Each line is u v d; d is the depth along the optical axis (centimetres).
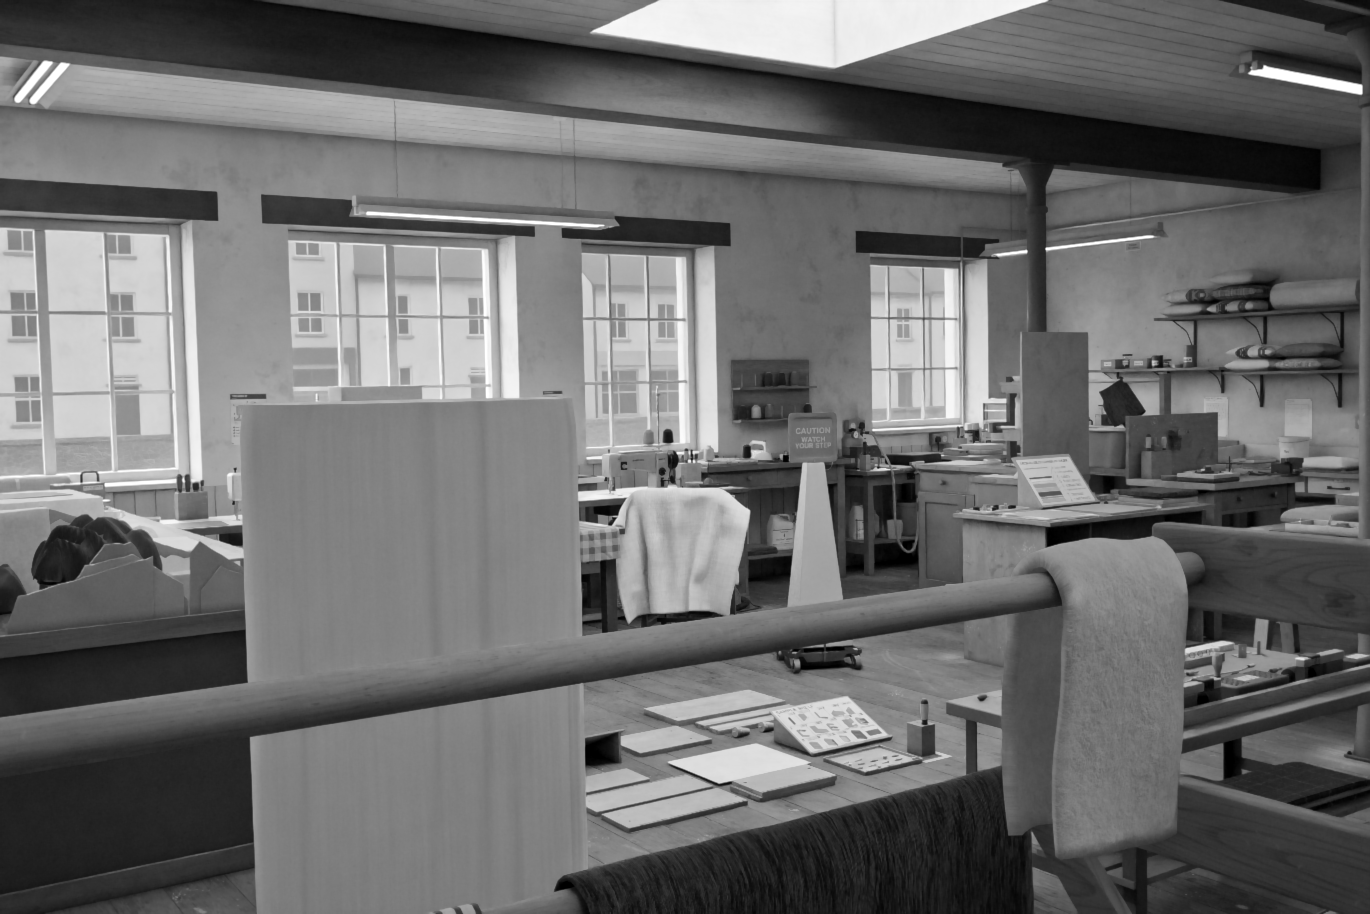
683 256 996.4
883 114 717.9
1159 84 721.8
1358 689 382.3
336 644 226.6
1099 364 1112.1
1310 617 104.8
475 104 602.6
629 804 465.8
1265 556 107.8
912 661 699.2
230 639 411.4
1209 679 354.7
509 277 898.2
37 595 380.4
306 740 230.0
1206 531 112.1
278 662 232.7
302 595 228.5
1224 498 740.6
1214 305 986.5
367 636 225.7
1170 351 1055.1
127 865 396.9
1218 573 111.4
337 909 229.3
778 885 106.4
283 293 805.0
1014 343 1157.3
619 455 837.1
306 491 226.7
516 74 596.9
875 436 1023.2
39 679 382.0
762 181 1001.2
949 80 701.3
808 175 1016.9
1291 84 689.1
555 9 554.3
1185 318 1003.0
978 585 98.5
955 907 118.8
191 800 406.5
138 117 754.7
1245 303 965.3
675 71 643.5
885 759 518.5
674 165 957.3
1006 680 106.9
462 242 897.4
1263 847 109.1
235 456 792.4
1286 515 580.2
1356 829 102.9
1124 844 102.5
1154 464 770.3
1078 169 829.5
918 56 647.6
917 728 524.2
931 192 1097.2
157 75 656.0
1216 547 111.4
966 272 1155.6
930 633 774.9
